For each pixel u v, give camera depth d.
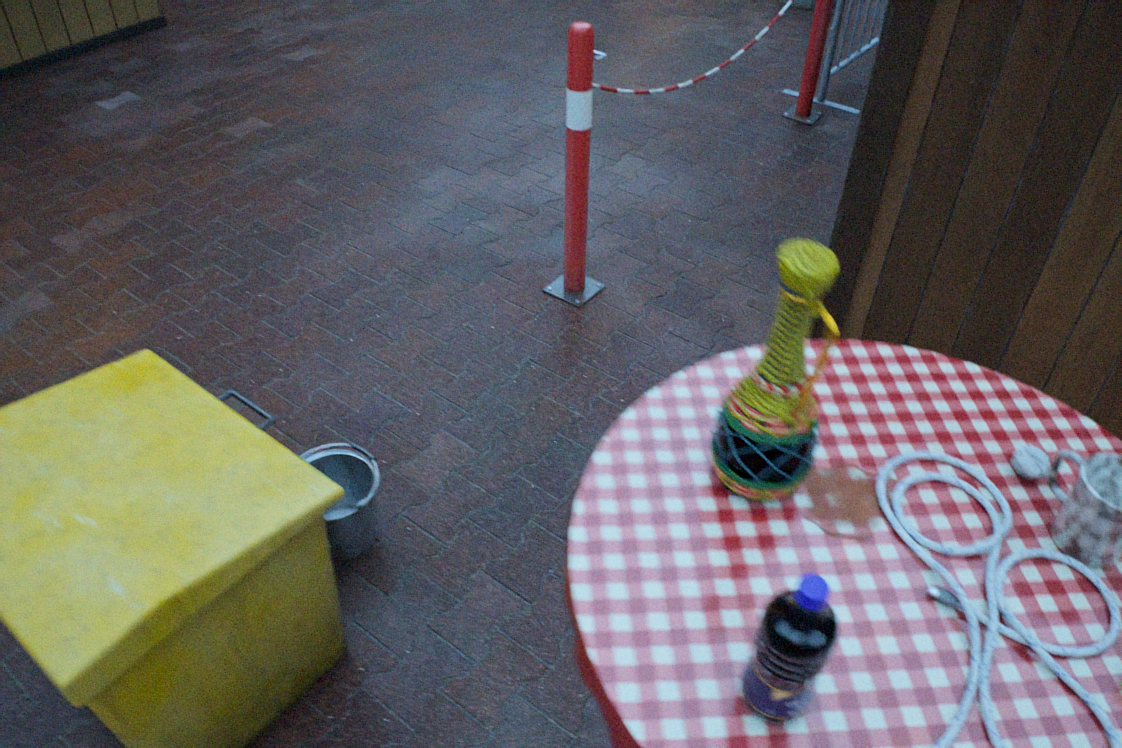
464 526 2.180
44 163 3.705
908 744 0.689
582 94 2.460
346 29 4.993
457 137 3.878
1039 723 0.701
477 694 1.831
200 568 1.354
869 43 4.479
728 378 1.037
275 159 3.712
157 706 1.426
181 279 3.010
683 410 0.993
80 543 1.369
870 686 0.730
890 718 0.707
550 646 1.922
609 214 3.366
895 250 2.130
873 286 2.227
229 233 3.245
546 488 2.282
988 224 1.942
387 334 2.775
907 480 0.901
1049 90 1.707
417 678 1.858
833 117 4.096
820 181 3.594
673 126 3.986
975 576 0.817
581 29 2.340
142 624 1.274
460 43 4.807
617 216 3.352
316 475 1.571
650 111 4.112
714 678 0.736
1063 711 0.709
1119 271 1.808
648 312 2.877
